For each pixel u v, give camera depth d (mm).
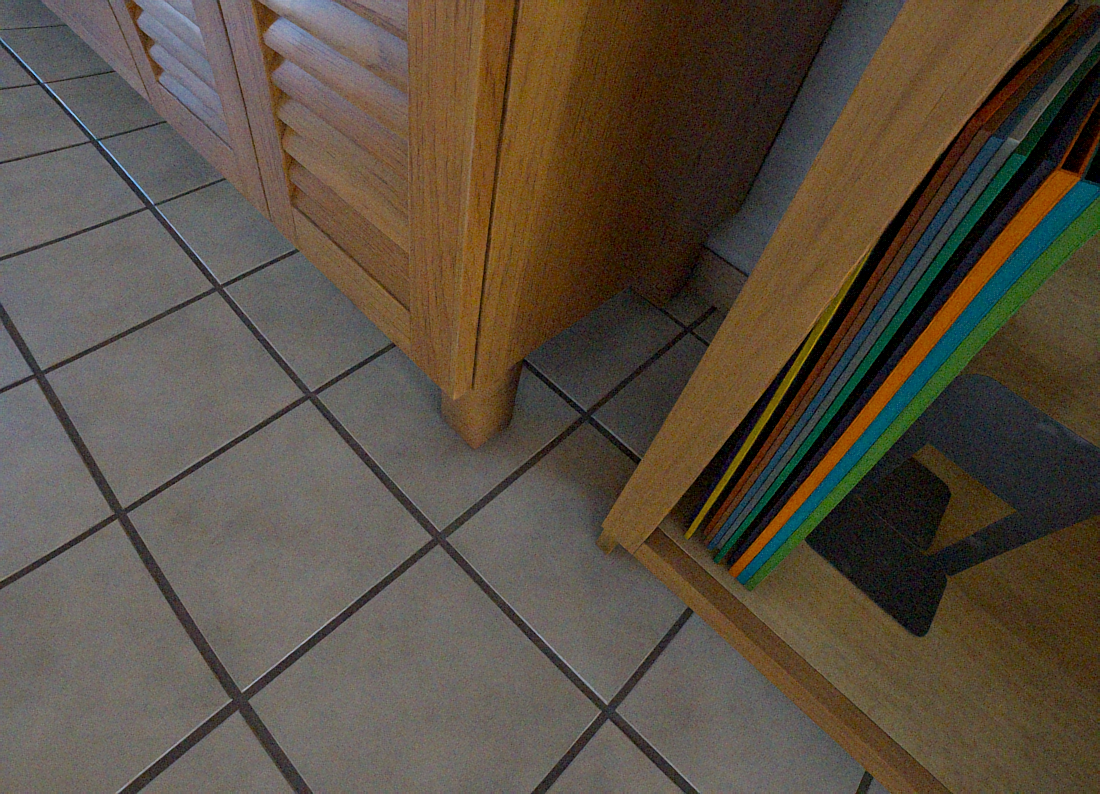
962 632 401
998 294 189
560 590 477
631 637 461
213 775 356
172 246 642
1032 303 463
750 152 528
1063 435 316
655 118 348
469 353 380
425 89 248
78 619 397
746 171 557
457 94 235
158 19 439
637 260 493
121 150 738
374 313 429
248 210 699
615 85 292
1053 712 375
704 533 418
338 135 342
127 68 569
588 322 669
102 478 465
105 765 349
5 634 383
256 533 462
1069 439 315
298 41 313
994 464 356
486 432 538
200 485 477
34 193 660
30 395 498
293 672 404
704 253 702
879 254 258
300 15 290
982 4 134
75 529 435
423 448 537
